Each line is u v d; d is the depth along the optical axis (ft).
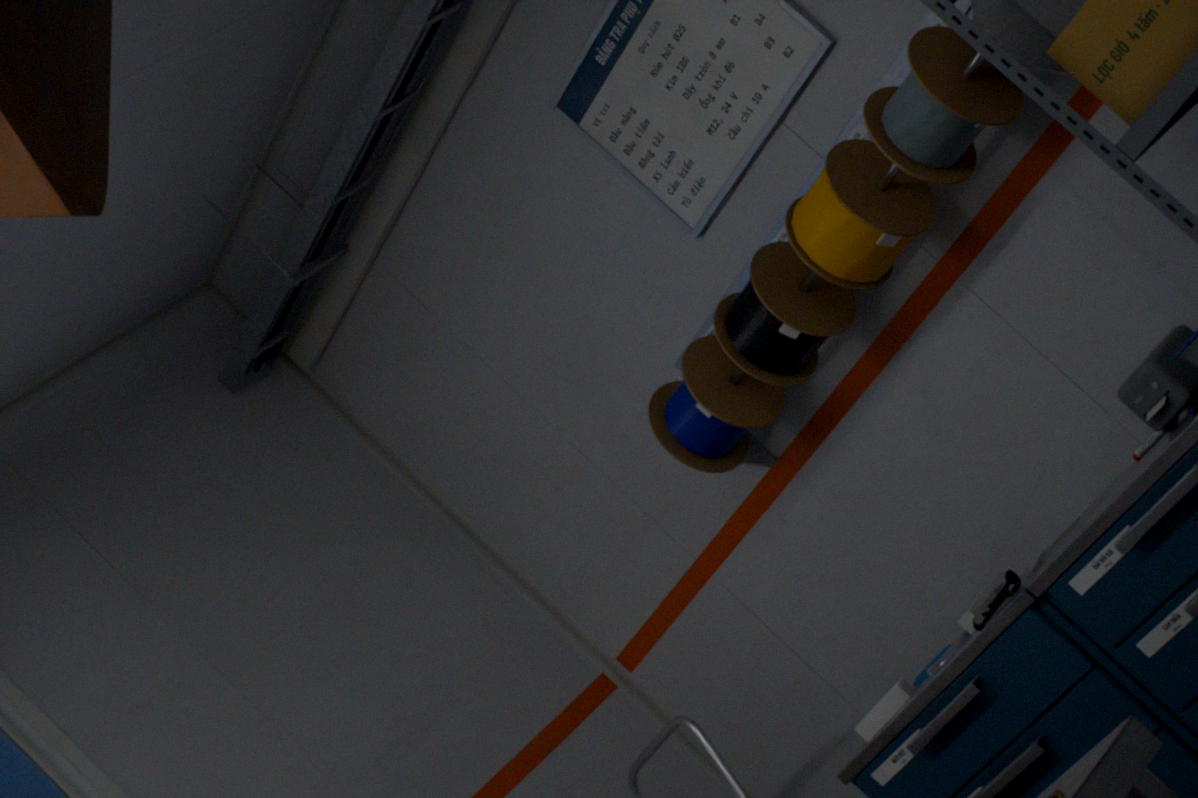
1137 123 13.214
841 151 15.507
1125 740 8.235
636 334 18.104
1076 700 15.140
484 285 18.783
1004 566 17.110
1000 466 16.719
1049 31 14.939
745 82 16.382
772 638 18.767
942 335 16.484
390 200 18.754
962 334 16.384
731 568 18.670
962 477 16.955
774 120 16.374
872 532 17.672
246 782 17.834
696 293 17.577
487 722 19.106
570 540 19.569
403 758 18.558
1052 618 15.023
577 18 17.027
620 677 19.956
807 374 16.542
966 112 14.472
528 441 19.313
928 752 16.080
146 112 16.844
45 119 0.484
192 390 19.883
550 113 17.579
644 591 19.348
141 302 19.703
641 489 18.833
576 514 19.387
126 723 17.706
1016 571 17.069
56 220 16.997
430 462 20.107
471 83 17.885
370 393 20.138
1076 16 13.338
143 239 18.659
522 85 17.609
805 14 15.887
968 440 16.774
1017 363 16.235
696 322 17.707
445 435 19.846
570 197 17.847
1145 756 8.229
